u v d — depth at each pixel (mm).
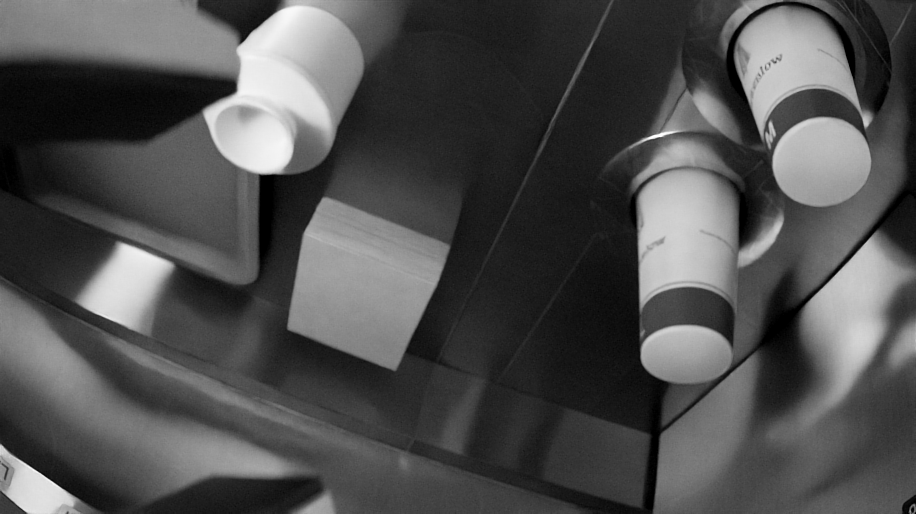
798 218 500
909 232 429
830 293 526
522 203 561
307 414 729
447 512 714
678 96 449
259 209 616
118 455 639
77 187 678
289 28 431
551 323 673
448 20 446
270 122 438
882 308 442
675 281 441
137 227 700
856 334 468
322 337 698
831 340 502
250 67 406
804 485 465
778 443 528
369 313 645
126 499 614
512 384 774
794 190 349
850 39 371
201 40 60
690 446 691
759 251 535
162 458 655
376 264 587
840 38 382
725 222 473
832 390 477
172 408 691
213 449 680
